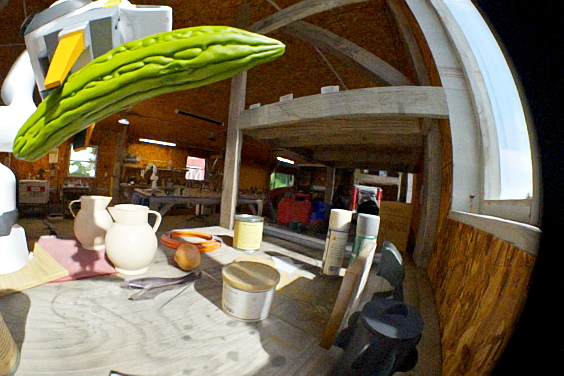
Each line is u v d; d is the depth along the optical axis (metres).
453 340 0.092
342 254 0.492
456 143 0.273
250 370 0.202
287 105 0.763
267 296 0.319
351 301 0.241
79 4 0.118
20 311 0.180
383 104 0.458
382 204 0.803
